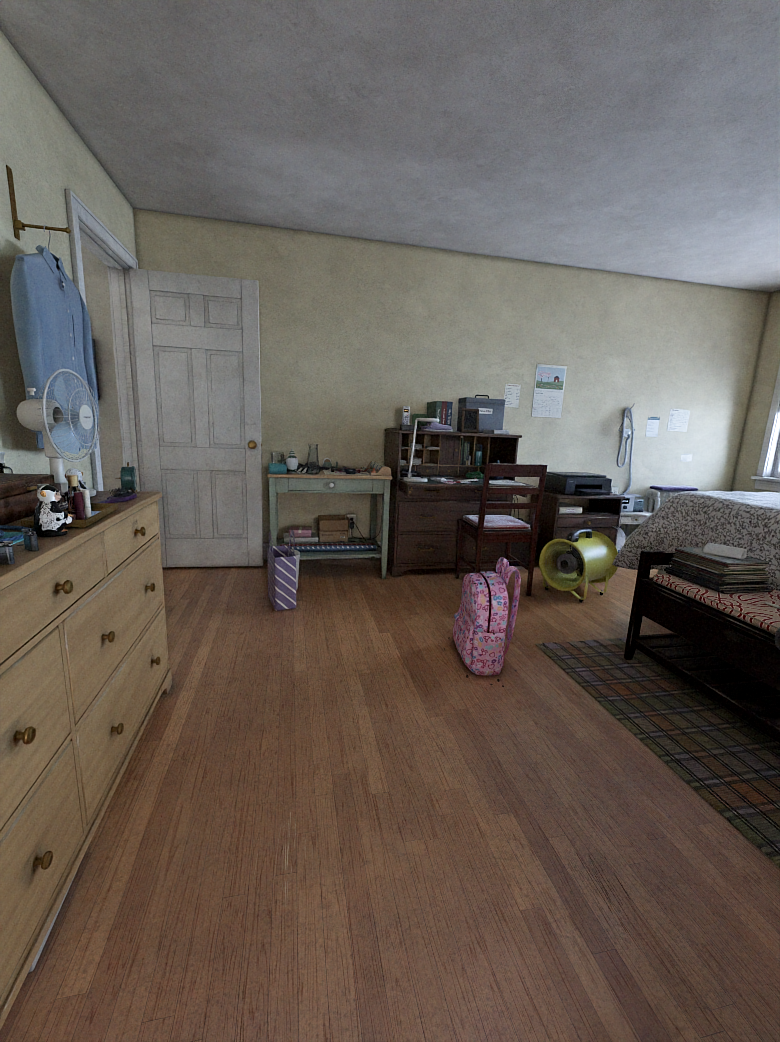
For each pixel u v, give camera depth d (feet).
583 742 5.508
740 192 8.256
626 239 10.433
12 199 5.608
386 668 6.996
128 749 4.709
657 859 4.022
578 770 5.046
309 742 5.304
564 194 8.588
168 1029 2.768
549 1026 2.858
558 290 12.325
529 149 7.267
